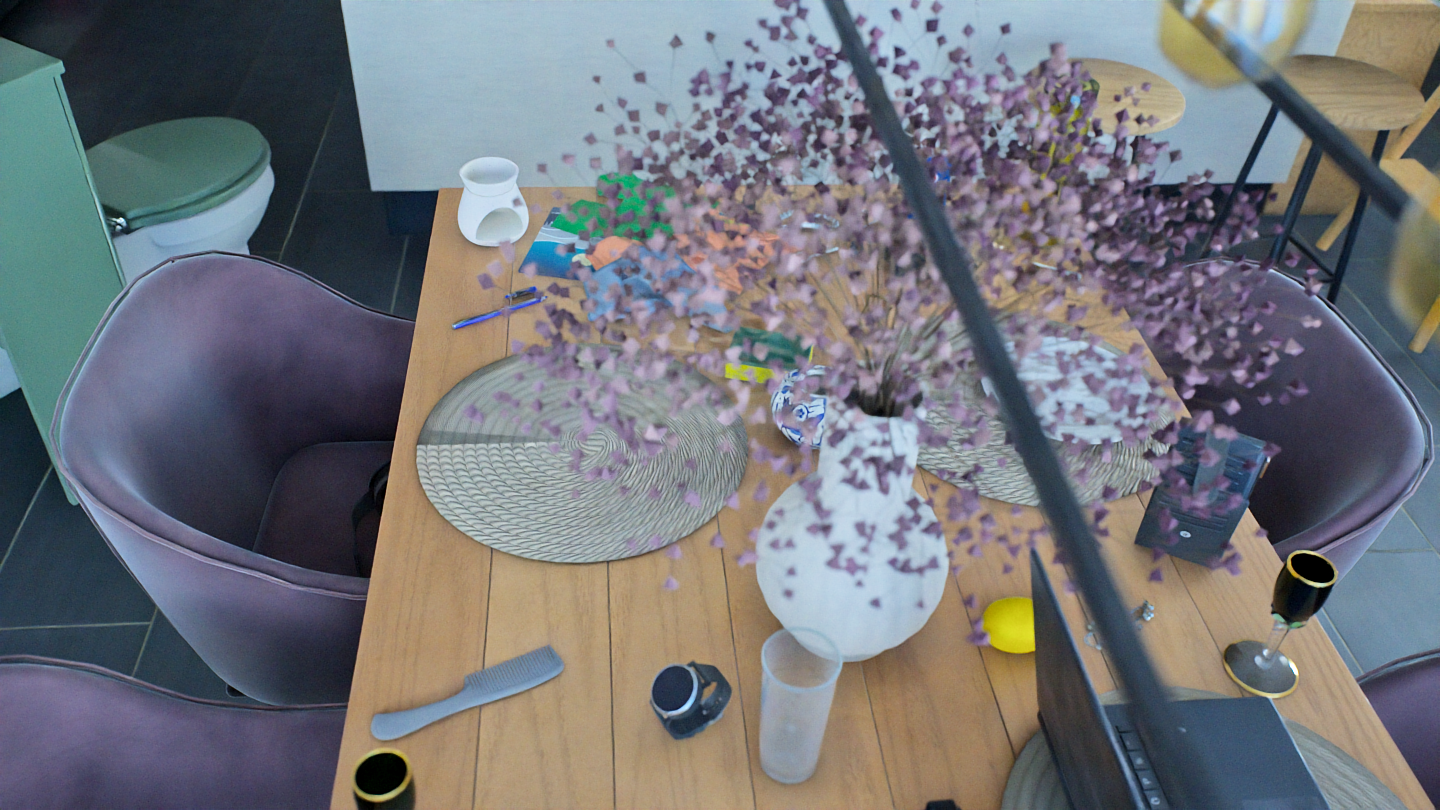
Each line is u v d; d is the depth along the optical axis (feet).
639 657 3.750
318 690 4.762
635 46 9.313
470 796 3.347
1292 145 10.428
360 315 5.629
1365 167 2.009
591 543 4.108
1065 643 2.907
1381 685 4.008
